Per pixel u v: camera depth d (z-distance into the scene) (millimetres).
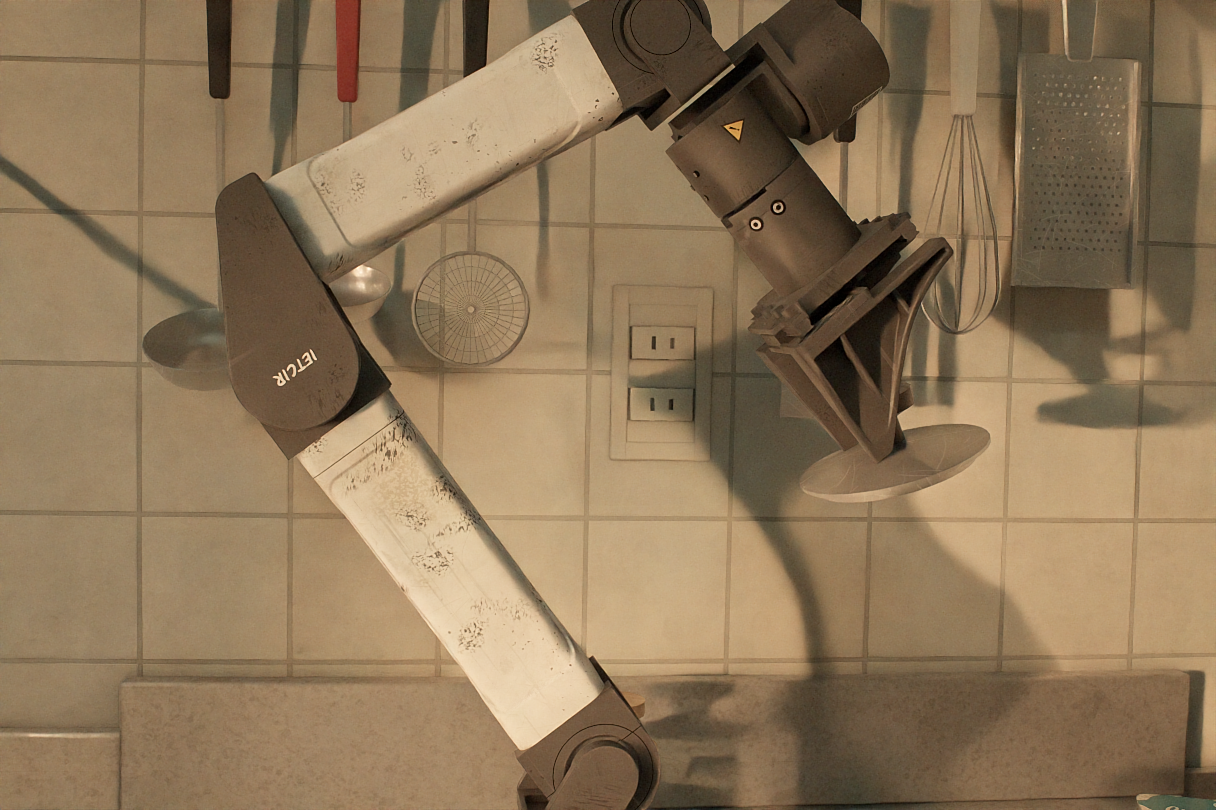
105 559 857
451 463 877
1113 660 932
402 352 870
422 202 612
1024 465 918
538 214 875
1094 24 850
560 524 886
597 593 891
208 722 852
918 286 643
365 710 862
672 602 897
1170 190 919
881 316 650
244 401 581
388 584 876
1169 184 919
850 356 642
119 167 845
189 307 854
